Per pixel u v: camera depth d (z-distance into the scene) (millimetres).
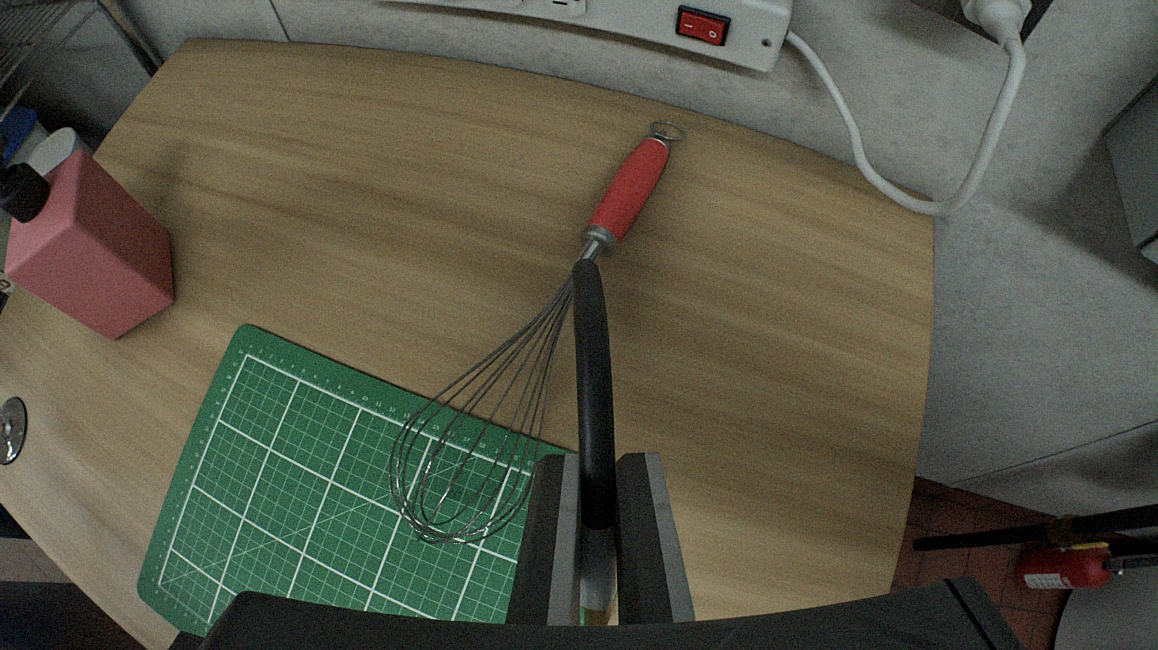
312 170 401
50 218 242
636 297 354
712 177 389
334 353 343
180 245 380
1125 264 320
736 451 316
